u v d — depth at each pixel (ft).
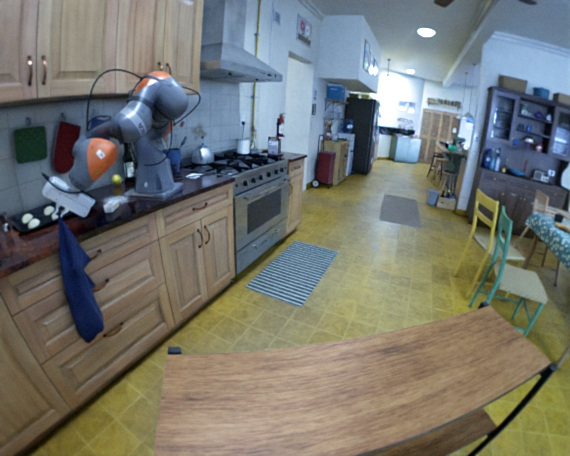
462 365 1.841
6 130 2.962
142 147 4.320
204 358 1.885
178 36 4.604
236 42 6.569
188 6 4.524
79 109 4.129
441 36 12.862
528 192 10.669
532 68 9.702
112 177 5.025
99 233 3.277
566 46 8.040
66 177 4.236
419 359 1.943
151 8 3.830
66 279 2.822
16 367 2.234
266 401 1.596
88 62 3.202
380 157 30.030
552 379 3.941
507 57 10.141
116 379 4.026
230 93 8.187
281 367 1.877
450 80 22.157
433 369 1.836
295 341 5.510
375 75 17.646
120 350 3.917
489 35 9.233
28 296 2.423
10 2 1.810
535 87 9.534
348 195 15.712
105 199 4.314
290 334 5.696
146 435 3.195
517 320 5.895
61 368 2.886
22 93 2.447
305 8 11.125
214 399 1.568
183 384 1.641
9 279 2.183
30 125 3.337
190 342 5.204
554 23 6.692
